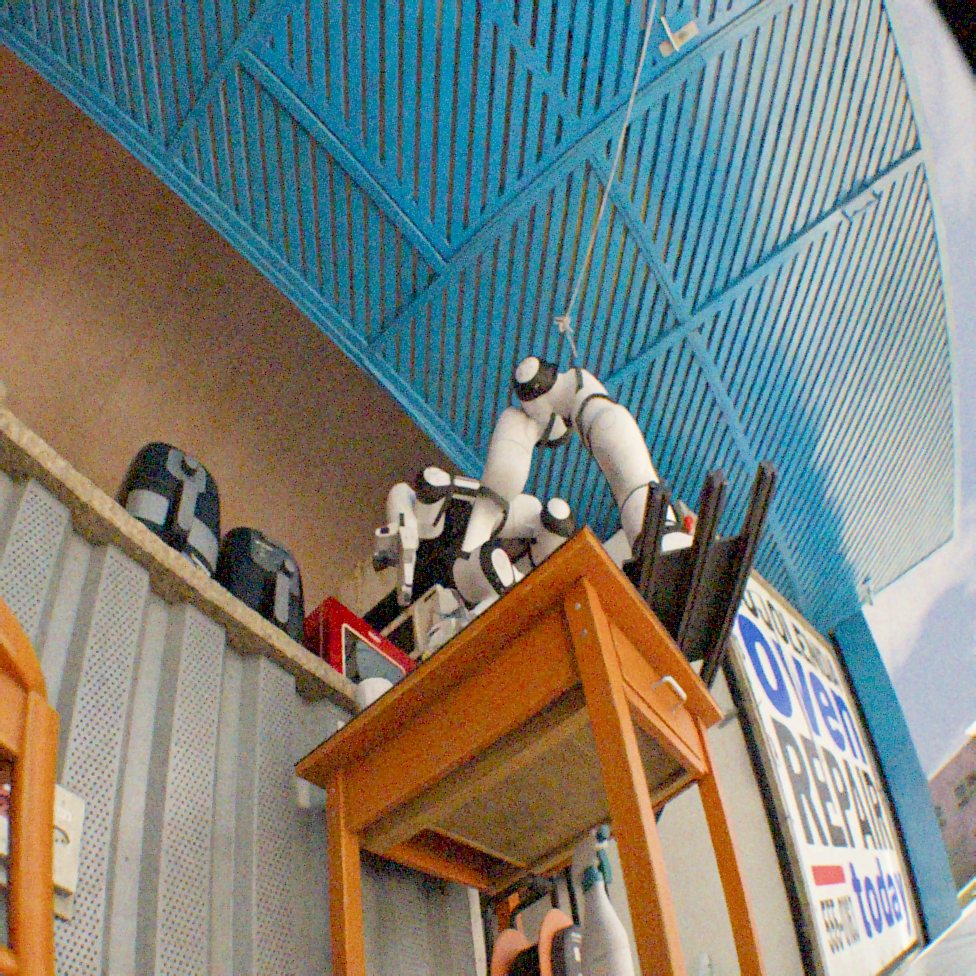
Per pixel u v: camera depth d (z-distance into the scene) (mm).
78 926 713
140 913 839
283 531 4557
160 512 1233
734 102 1681
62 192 2812
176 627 1156
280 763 1215
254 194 2019
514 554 4967
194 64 1667
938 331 2110
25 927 358
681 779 1166
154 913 840
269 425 4004
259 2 1550
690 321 2299
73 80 1607
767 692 2298
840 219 1873
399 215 2081
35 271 3047
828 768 2450
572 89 1749
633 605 995
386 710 1086
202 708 1154
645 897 668
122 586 1059
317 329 3644
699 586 1024
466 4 1579
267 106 1800
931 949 1873
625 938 751
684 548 1010
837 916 1759
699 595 1040
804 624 3452
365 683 1263
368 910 1272
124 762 941
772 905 1792
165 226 3095
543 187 1987
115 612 1022
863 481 2846
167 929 839
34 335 3294
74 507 1015
